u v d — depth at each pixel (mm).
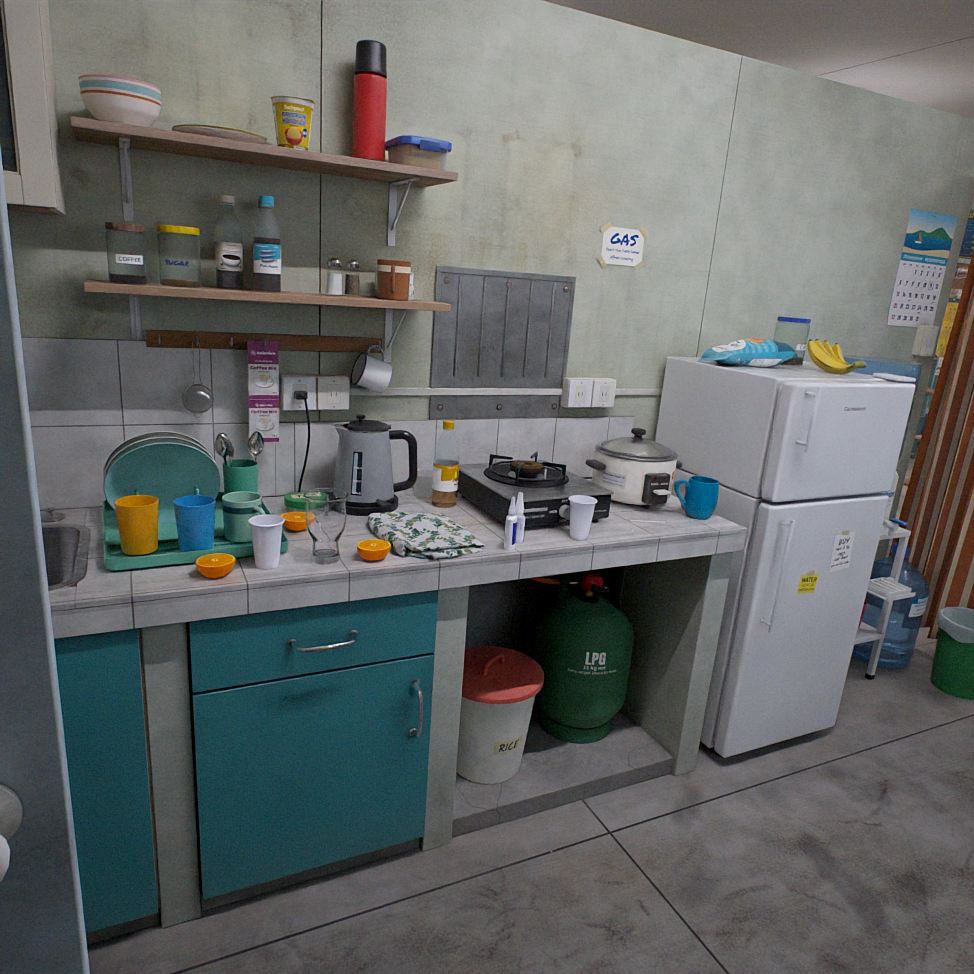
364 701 1604
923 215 2718
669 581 2151
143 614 1327
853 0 3218
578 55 1960
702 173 2240
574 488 1898
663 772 2179
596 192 2100
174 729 1447
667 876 1811
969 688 2740
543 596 2428
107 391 1685
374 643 1572
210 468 1615
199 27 1572
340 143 1762
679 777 2185
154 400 1734
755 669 2160
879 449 2120
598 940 1619
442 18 1783
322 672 1544
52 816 545
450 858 1815
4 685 503
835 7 3308
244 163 1684
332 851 1682
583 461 2341
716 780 2185
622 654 2130
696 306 2376
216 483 1646
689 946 1622
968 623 2863
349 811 1671
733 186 2305
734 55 2171
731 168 2282
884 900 1789
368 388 1903
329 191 1783
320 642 1514
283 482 1929
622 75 2032
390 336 1950
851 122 2441
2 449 463
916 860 1928
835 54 3928
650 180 2167
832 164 2457
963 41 3596
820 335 2663
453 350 2039
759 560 2043
